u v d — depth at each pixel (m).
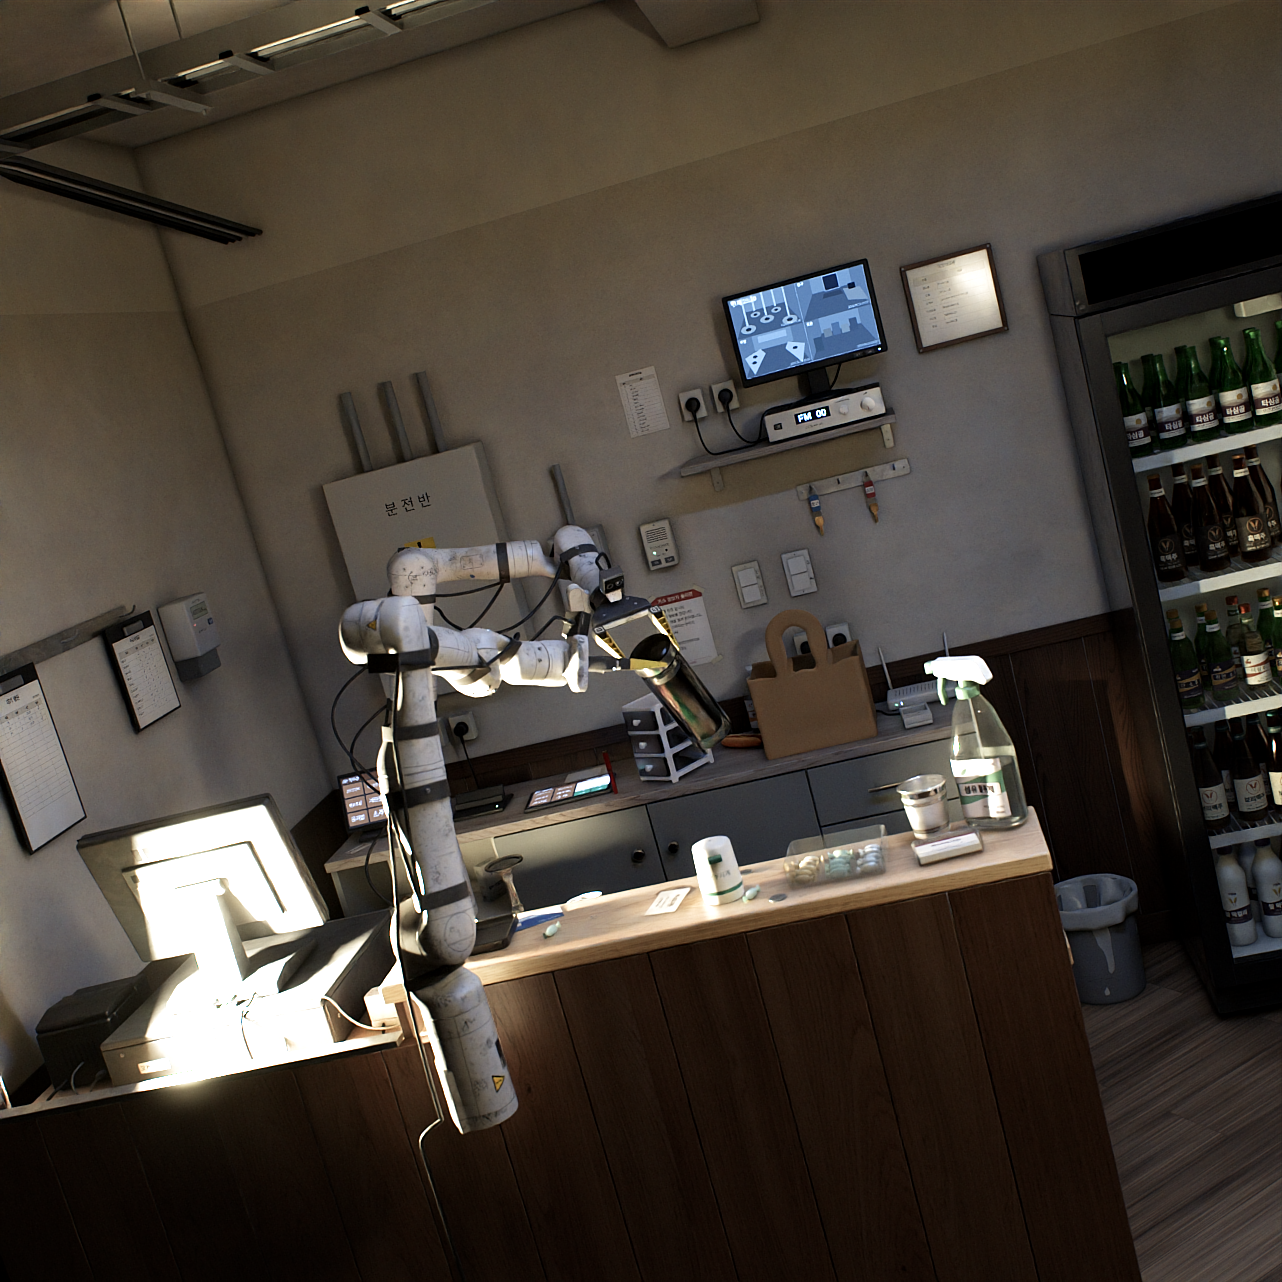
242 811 2.610
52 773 3.142
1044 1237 2.336
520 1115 2.401
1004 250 4.002
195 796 3.748
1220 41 3.832
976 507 4.154
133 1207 2.525
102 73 2.668
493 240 4.158
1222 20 3.821
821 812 3.978
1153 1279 2.982
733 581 4.280
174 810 3.635
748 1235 2.397
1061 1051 2.268
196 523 4.088
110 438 3.739
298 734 4.417
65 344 3.631
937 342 4.062
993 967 2.253
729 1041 2.330
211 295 4.286
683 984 2.319
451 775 4.504
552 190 4.111
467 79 4.075
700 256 4.100
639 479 4.250
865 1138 2.337
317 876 4.330
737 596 4.288
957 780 2.347
